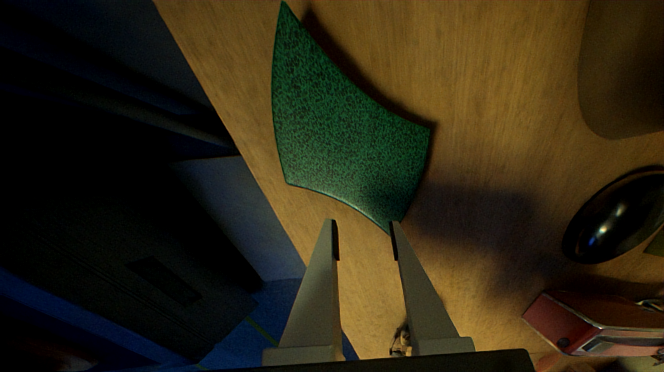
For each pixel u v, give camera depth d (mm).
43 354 446
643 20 83
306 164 118
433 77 110
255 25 93
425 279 92
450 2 94
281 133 107
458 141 132
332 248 95
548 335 240
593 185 163
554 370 475
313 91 97
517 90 118
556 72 114
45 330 434
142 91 356
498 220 177
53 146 519
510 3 95
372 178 127
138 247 511
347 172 123
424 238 183
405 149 118
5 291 356
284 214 155
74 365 489
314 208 154
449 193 156
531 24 101
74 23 220
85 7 204
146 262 518
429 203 160
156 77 321
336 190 130
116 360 539
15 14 205
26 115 403
